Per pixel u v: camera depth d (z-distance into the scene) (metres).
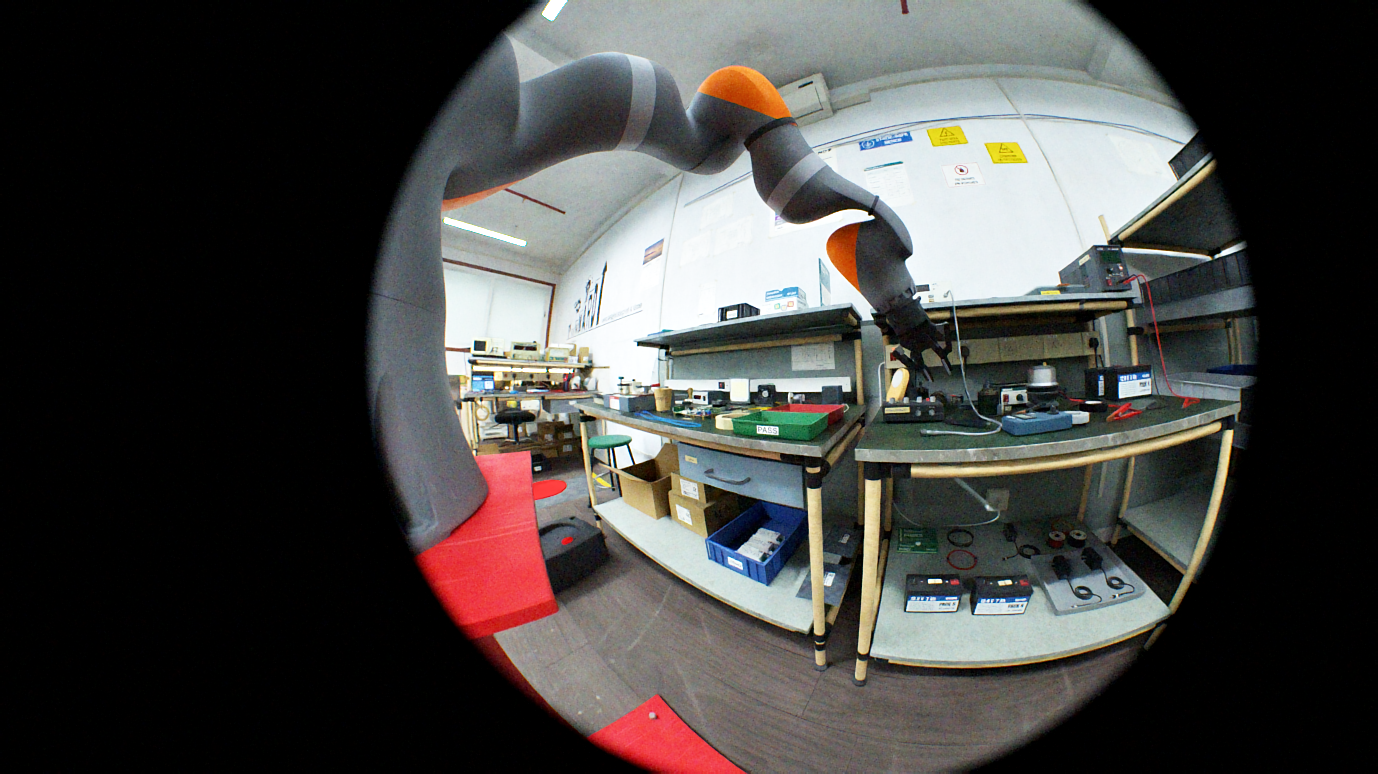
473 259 1.520
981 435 0.371
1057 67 0.558
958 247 0.877
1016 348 0.690
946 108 0.889
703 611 0.560
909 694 0.259
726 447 0.508
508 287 2.117
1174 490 0.342
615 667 0.250
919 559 0.632
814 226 1.132
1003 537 0.624
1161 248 0.416
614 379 1.778
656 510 0.850
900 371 0.697
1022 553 0.510
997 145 0.792
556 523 0.645
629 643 0.349
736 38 0.753
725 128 0.297
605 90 0.128
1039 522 0.628
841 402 0.899
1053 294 0.504
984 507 0.759
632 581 0.618
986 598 0.355
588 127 0.148
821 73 0.989
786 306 0.922
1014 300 0.551
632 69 0.133
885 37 0.760
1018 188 0.766
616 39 0.523
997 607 0.336
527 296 2.429
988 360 0.735
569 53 0.453
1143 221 0.354
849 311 0.811
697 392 1.066
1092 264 0.468
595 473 1.554
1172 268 0.422
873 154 1.040
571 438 1.862
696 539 0.755
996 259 0.814
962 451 0.320
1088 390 0.504
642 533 0.726
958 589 0.398
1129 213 0.522
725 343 1.285
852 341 1.026
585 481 1.369
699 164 0.339
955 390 0.856
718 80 0.239
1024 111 0.714
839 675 0.349
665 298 1.538
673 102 0.203
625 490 0.924
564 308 2.669
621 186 1.806
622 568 0.671
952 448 0.332
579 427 2.151
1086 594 0.248
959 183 0.873
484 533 0.056
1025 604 0.306
